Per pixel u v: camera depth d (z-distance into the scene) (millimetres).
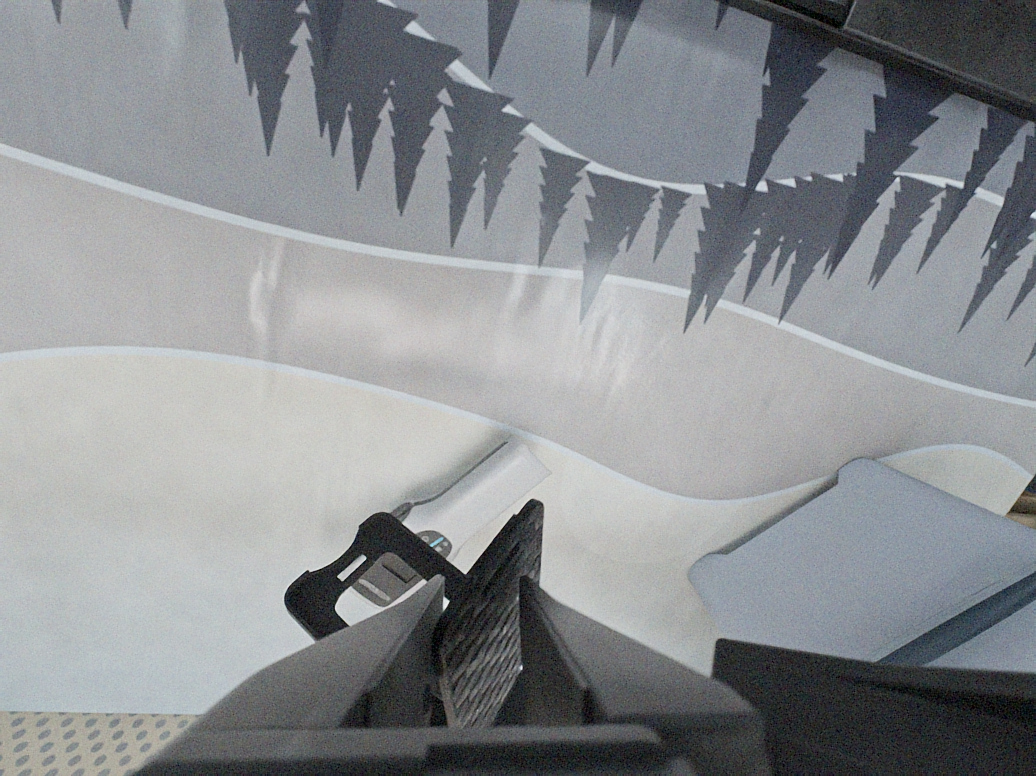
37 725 432
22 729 427
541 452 404
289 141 292
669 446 419
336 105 288
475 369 367
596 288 354
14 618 400
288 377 350
